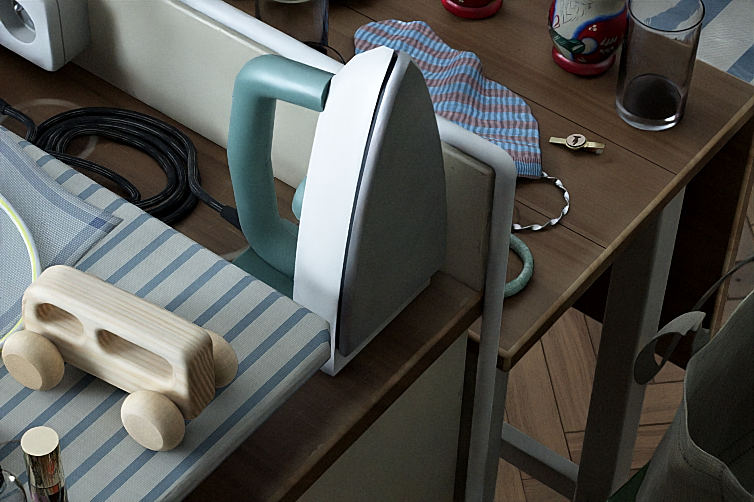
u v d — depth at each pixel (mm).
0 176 1260
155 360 1105
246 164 1259
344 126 1151
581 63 1633
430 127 1176
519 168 1545
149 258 1213
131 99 1448
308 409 1244
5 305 1182
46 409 1127
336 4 1705
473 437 1429
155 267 1208
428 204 1228
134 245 1221
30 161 1271
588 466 1996
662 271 1781
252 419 1127
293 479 1205
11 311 1179
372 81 1125
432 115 1171
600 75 1647
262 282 1203
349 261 1184
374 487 1357
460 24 1690
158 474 1096
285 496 1203
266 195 1283
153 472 1097
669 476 1455
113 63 1439
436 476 1453
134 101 1446
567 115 1610
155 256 1214
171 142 1407
